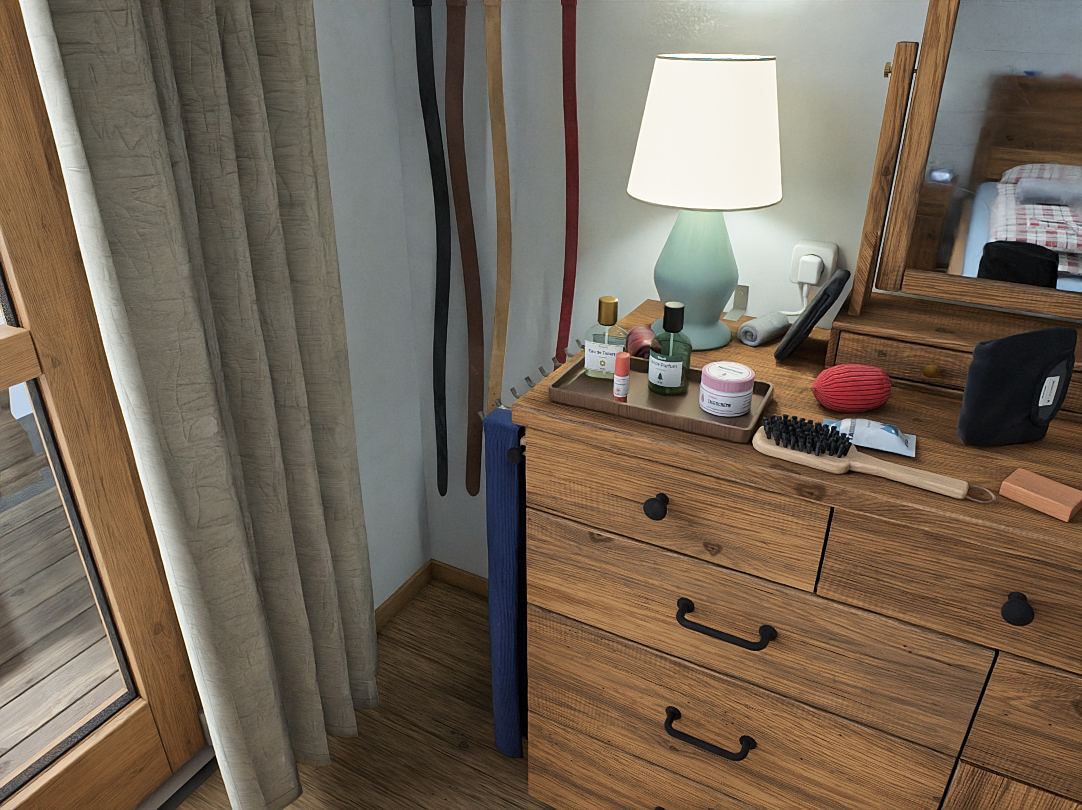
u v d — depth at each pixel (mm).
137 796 1411
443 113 1480
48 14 759
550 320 1551
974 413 883
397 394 1735
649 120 1065
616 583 1073
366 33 1406
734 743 1087
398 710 1640
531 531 1111
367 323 1590
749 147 1022
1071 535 763
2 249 1020
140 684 1376
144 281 927
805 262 1206
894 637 899
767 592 959
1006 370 866
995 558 805
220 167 974
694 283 1135
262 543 1234
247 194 1044
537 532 1106
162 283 937
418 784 1480
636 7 1235
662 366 1011
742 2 1159
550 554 1111
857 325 1064
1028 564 790
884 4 1074
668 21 1220
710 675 1058
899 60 990
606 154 1357
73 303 1111
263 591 1281
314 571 1332
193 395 1010
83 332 1134
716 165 1021
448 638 1833
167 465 1029
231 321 1067
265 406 1125
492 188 1494
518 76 1377
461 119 1405
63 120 813
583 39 1296
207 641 1121
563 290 1472
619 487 1004
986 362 856
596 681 1171
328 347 1218
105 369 1204
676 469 951
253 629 1196
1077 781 859
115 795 1365
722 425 924
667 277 1155
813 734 1013
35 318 1067
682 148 1028
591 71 1311
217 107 945
